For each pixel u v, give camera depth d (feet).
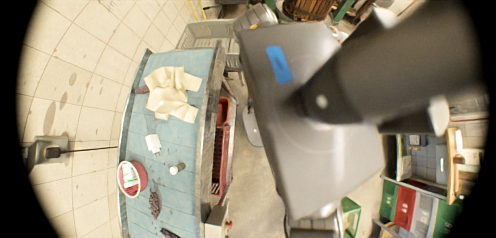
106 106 1.047
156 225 0.901
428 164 1.969
